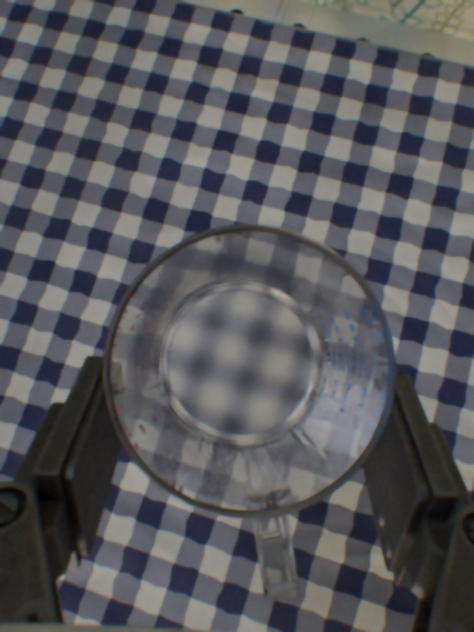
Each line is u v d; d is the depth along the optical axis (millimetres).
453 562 85
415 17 365
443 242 341
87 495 107
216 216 352
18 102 376
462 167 350
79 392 113
